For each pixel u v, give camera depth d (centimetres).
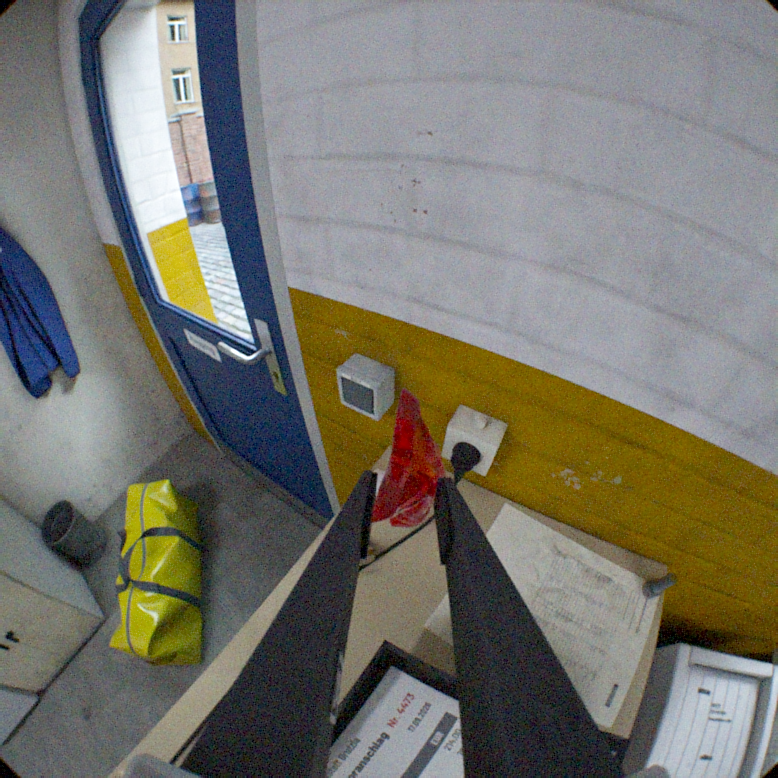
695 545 34.3
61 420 104.3
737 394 22.0
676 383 26.1
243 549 130.6
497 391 40.5
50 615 65.9
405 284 38.3
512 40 16.3
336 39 22.0
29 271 71.5
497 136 22.8
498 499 52.0
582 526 46.3
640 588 37.6
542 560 43.6
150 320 107.6
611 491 38.9
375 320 44.6
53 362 90.2
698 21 7.2
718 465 26.8
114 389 127.1
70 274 90.7
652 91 13.5
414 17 17.9
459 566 7.4
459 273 33.6
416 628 37.3
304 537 137.1
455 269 33.6
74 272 92.0
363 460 72.3
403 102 24.5
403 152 28.0
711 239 17.4
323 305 48.4
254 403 93.7
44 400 94.7
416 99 23.7
